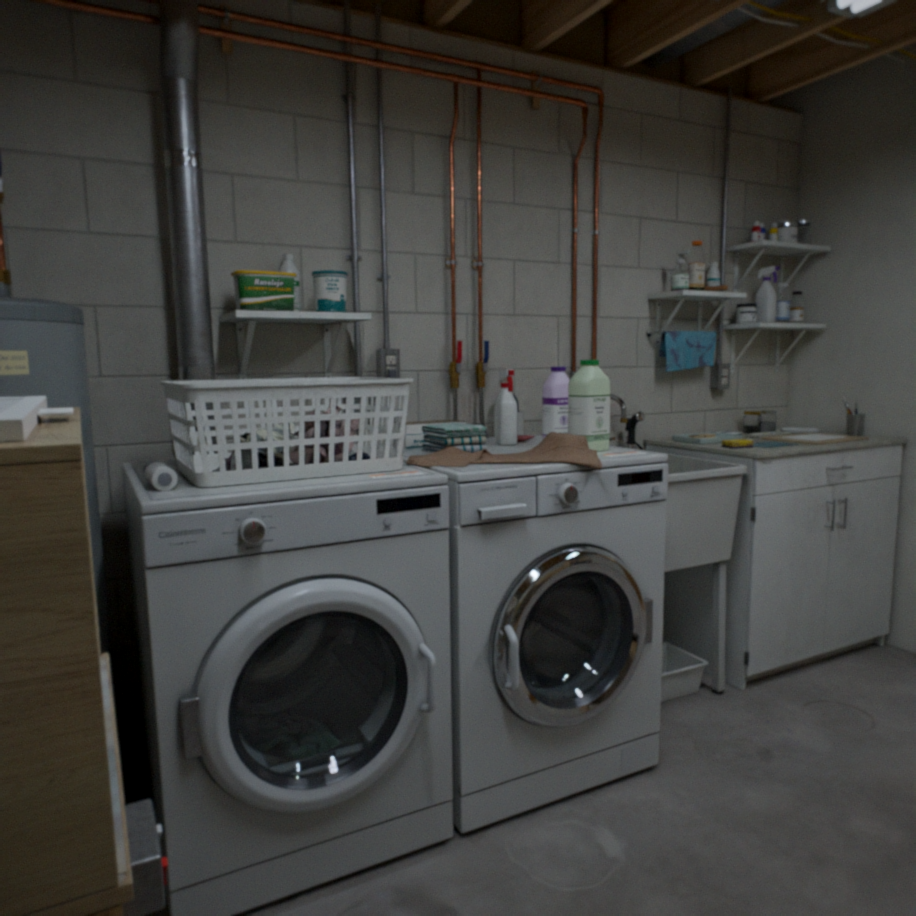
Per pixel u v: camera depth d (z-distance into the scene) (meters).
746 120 3.156
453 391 2.607
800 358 3.426
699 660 2.722
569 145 2.747
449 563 1.829
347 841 1.732
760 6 2.425
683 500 2.440
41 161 1.965
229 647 1.499
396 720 1.714
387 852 1.788
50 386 1.605
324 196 2.335
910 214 2.930
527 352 2.768
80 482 0.577
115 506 2.153
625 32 2.801
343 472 1.736
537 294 2.759
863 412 3.171
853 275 3.163
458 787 1.883
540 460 1.900
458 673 1.830
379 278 2.455
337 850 1.723
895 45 2.691
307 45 2.255
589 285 2.867
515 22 2.688
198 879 1.570
